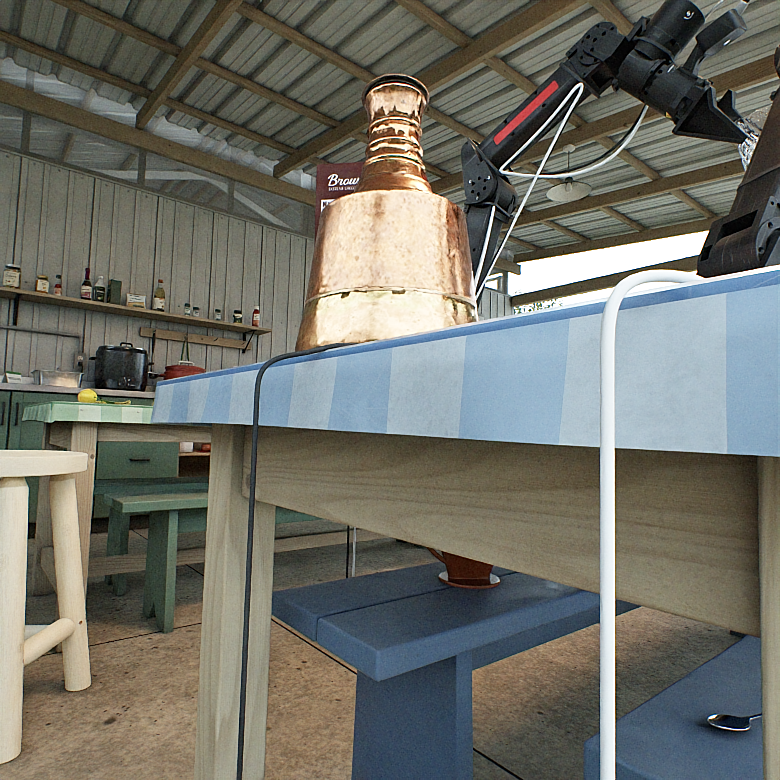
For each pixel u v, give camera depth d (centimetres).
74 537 135.4
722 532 25.4
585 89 81.7
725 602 25.1
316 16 288.7
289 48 316.2
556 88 82.1
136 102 396.6
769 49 282.8
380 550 304.9
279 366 44.5
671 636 184.9
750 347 17.7
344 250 48.7
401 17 282.5
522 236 632.8
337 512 50.7
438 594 81.5
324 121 389.4
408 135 54.3
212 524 70.3
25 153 360.3
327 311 48.2
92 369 380.3
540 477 33.4
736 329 18.1
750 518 24.5
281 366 44.1
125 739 115.3
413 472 42.7
